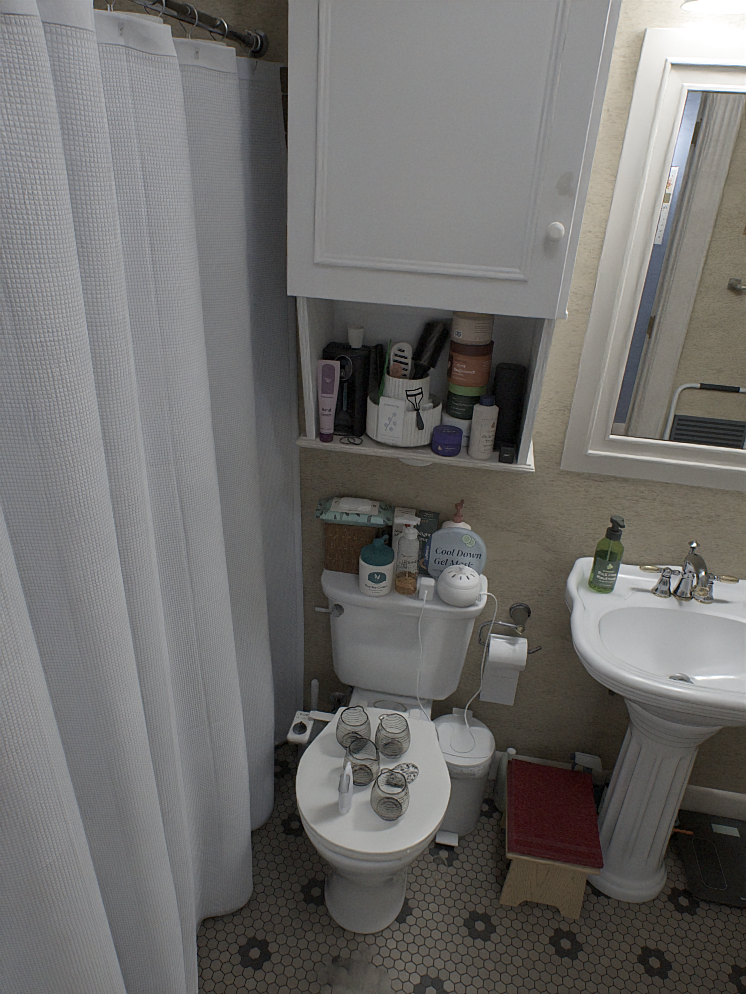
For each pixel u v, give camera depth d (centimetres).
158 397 119.5
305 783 169.3
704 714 150.5
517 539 192.1
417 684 195.6
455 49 119.3
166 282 112.9
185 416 123.3
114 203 89.1
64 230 79.9
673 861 206.6
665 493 179.0
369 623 187.9
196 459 128.0
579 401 170.2
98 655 100.9
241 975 172.4
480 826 213.8
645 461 173.3
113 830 115.2
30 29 71.4
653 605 176.6
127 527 105.8
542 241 130.3
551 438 178.1
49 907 92.1
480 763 196.1
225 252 136.3
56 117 76.2
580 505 184.5
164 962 133.2
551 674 209.5
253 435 157.7
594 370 166.4
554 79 118.3
